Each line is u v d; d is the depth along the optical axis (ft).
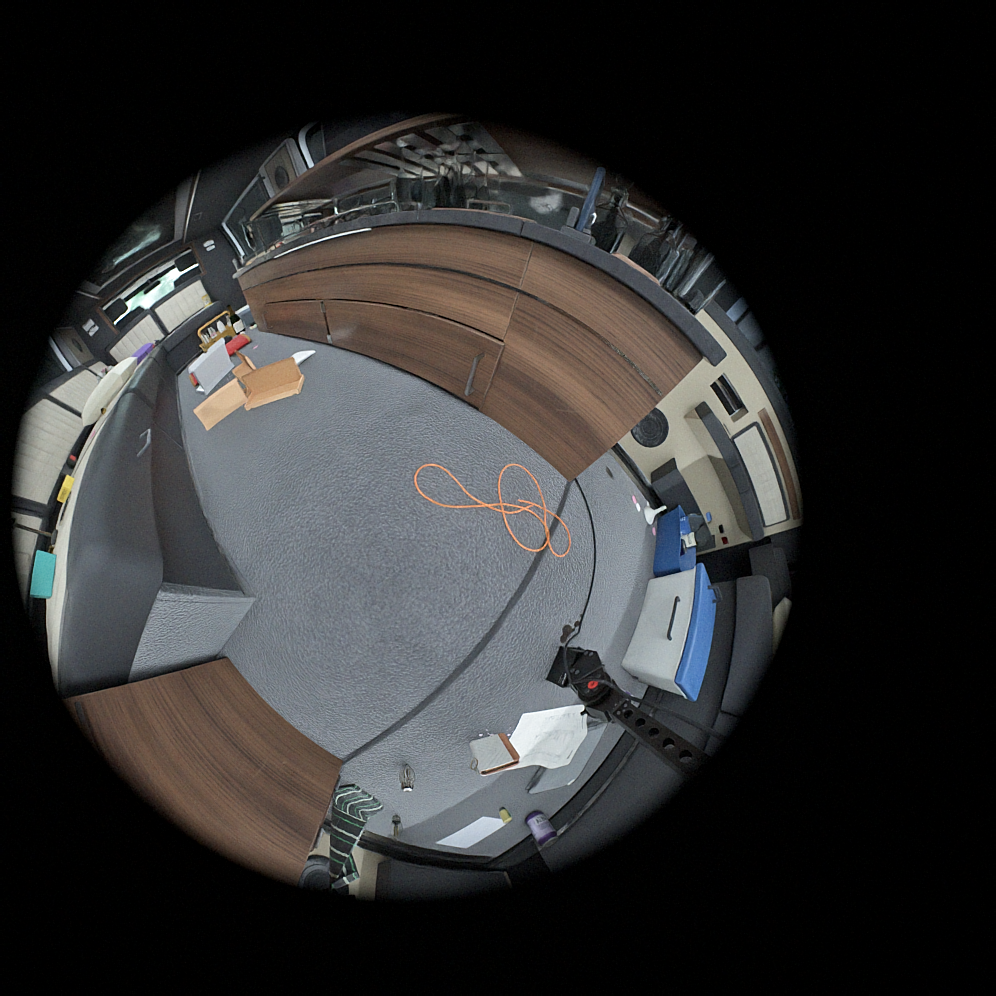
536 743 0.724
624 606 1.128
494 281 0.665
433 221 0.401
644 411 0.594
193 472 1.463
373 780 0.635
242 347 2.546
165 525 0.647
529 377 1.134
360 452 1.570
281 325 2.159
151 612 0.349
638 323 0.297
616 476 1.615
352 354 2.066
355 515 1.409
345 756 0.738
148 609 0.333
